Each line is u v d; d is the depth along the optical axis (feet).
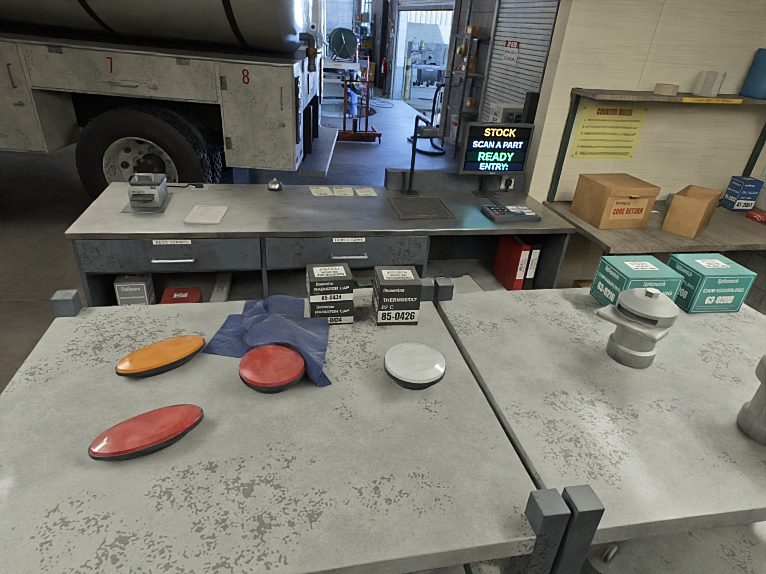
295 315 3.252
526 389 2.769
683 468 2.348
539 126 9.287
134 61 12.346
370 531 1.937
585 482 2.227
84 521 1.902
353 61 31.296
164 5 12.448
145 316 3.147
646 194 8.459
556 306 3.641
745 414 2.590
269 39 13.671
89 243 6.685
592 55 8.698
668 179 10.242
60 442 2.225
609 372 2.969
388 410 2.539
